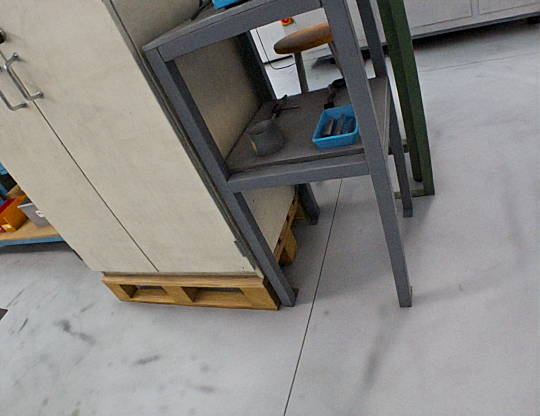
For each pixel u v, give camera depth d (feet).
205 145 2.605
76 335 4.624
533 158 4.017
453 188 4.183
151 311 4.477
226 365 3.462
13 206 7.339
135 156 2.814
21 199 7.459
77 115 2.684
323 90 3.445
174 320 4.209
